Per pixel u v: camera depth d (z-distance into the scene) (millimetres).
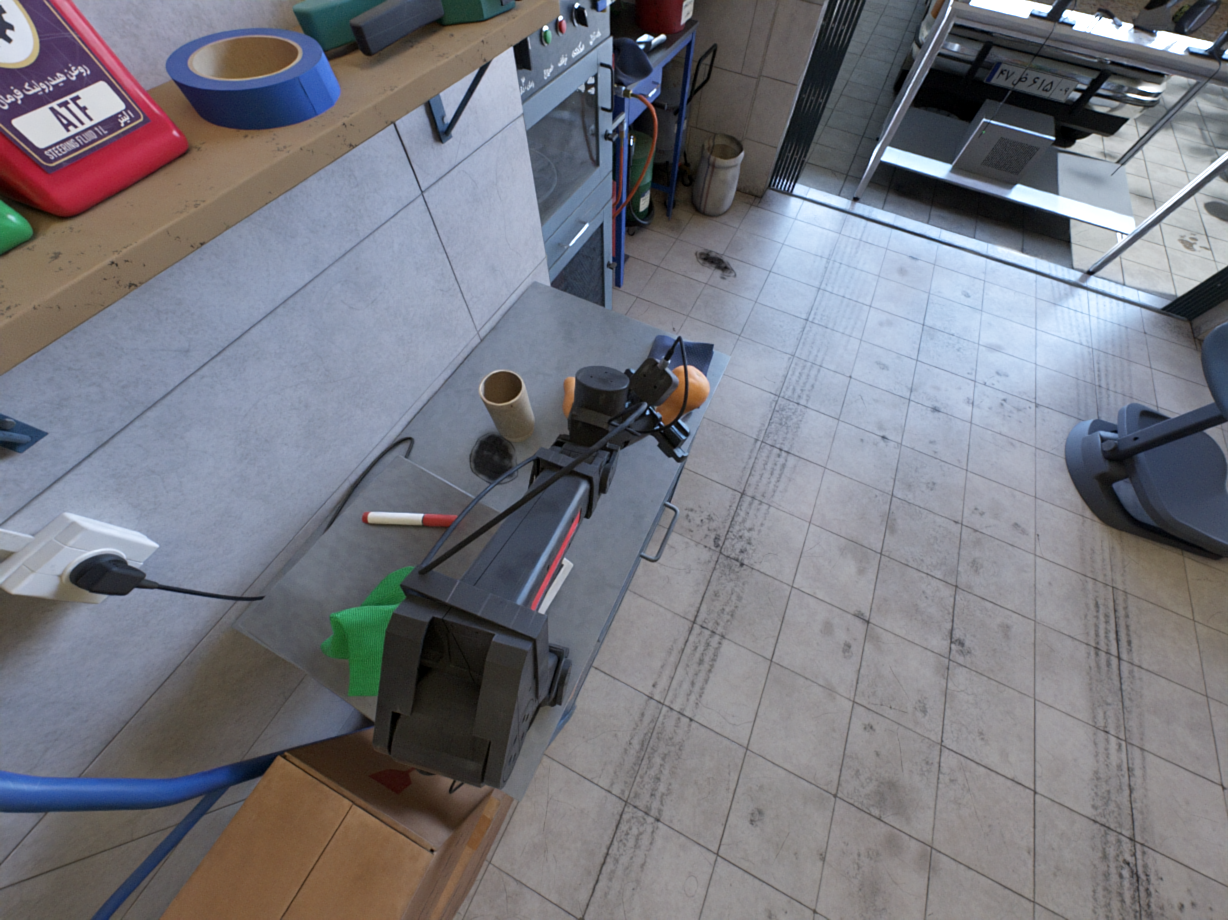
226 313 458
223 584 585
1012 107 2405
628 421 269
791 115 2365
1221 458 1783
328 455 658
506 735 239
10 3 218
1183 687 1453
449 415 806
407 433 783
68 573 394
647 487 760
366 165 531
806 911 1134
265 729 782
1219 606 1595
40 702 447
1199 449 1786
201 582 555
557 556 336
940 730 1351
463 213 710
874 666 1428
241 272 455
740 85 2204
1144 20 1840
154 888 693
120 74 262
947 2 2443
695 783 1250
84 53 246
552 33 929
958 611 1530
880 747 1319
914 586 1563
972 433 1905
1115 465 1707
